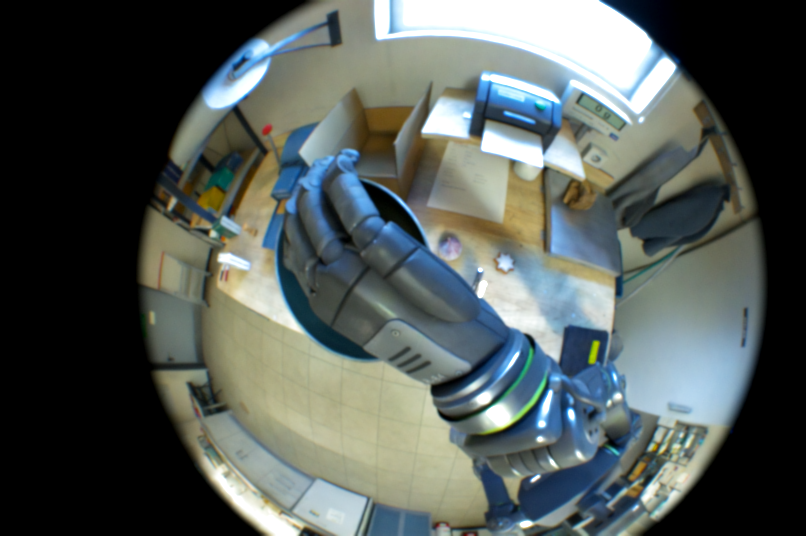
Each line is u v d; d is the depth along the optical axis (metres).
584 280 0.572
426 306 0.077
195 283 0.869
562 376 0.092
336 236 0.071
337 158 0.071
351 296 0.071
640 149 0.362
